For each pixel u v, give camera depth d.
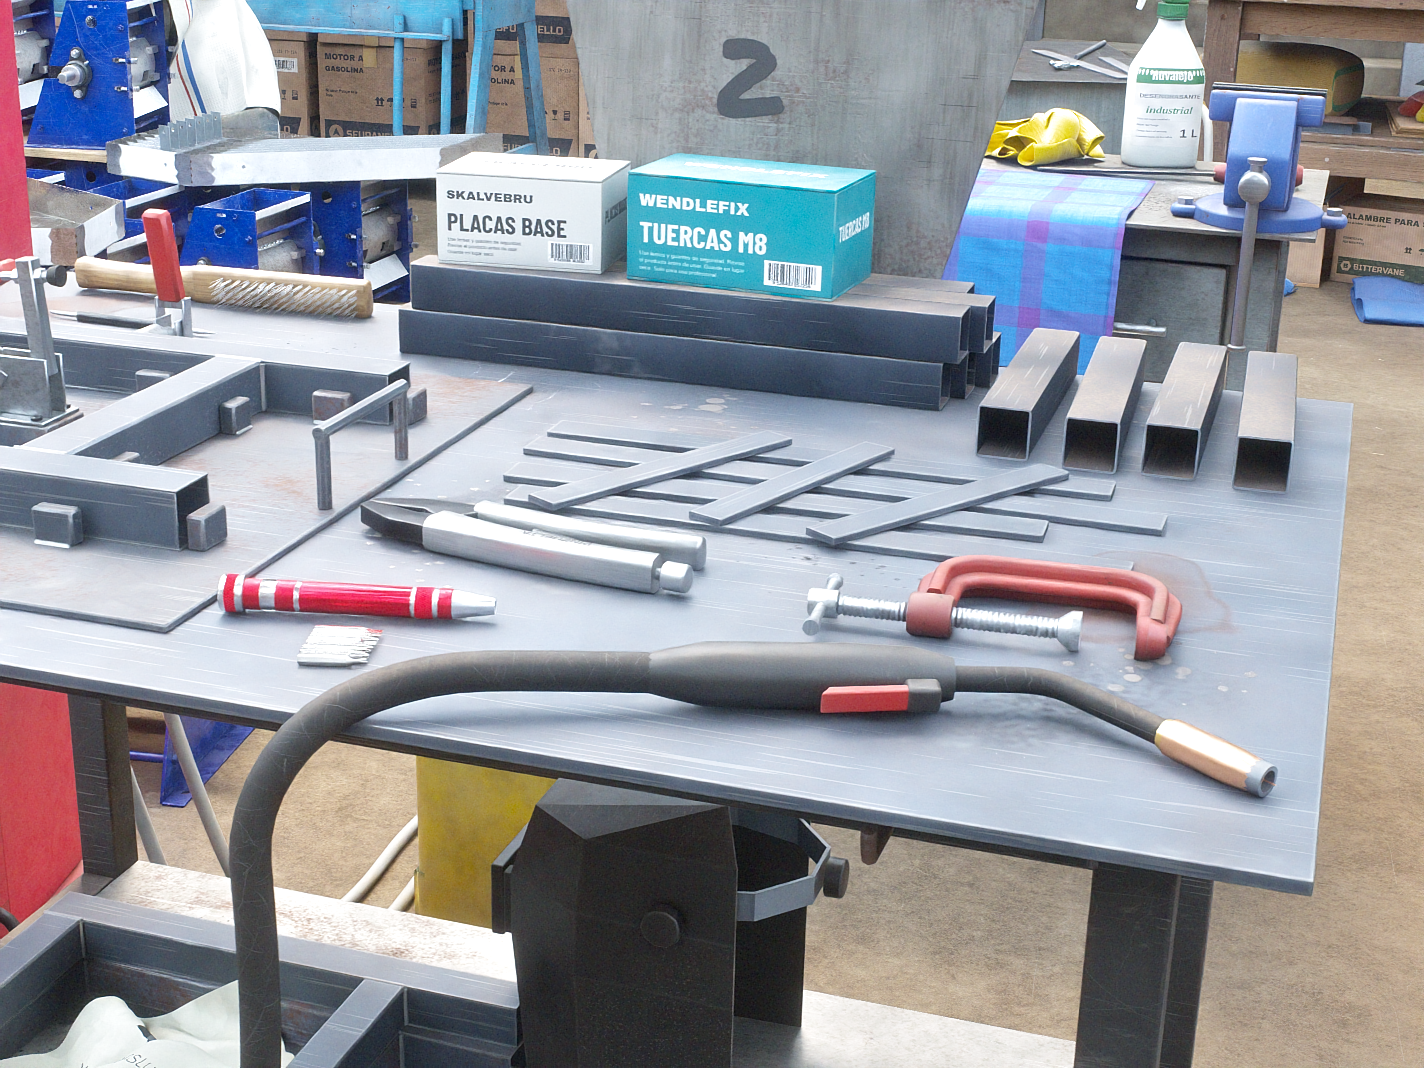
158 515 1.207
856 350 1.550
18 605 1.131
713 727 1.011
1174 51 2.705
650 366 1.607
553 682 1.013
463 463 1.400
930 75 1.615
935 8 1.602
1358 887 2.532
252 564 1.194
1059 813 0.933
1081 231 2.390
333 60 6.713
